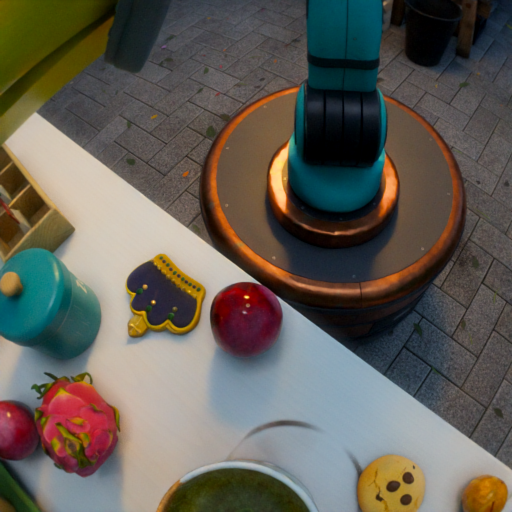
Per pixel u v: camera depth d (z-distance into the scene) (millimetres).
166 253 411
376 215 708
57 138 501
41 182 472
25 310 300
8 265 322
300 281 726
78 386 310
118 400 355
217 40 1712
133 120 1538
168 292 384
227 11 1825
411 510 281
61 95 1692
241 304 317
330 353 357
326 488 310
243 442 332
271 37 1692
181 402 351
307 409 339
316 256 740
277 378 352
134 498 317
